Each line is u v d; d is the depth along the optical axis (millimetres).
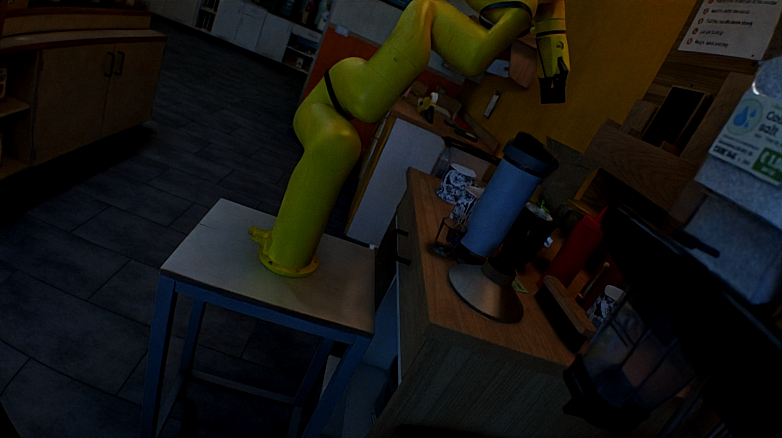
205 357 1290
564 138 1461
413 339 604
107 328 1204
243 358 1357
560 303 630
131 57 2019
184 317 1398
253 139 3260
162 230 1767
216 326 1429
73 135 1783
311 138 638
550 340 589
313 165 646
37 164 1587
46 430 829
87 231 1535
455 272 631
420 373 553
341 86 663
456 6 3289
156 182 2089
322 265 803
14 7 1214
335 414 1077
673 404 594
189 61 4687
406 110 2131
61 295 1217
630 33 1263
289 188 690
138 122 2374
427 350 536
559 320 640
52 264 1305
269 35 6460
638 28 1226
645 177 830
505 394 575
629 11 1311
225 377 1257
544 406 589
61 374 991
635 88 1144
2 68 1265
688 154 794
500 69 2155
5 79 1309
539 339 579
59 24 1530
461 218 841
